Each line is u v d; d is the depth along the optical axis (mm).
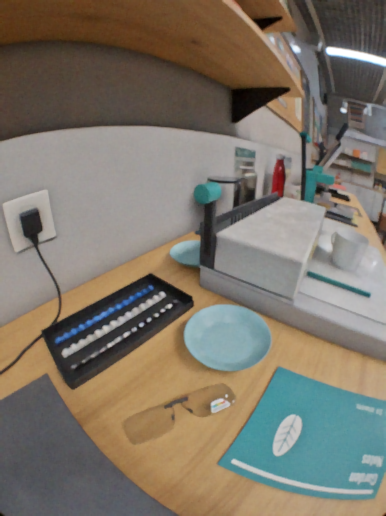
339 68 2182
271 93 513
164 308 325
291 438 134
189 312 326
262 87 520
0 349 202
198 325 287
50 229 294
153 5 132
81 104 271
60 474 65
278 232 328
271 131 967
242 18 165
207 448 138
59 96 230
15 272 261
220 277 346
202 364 238
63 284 348
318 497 56
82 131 285
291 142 1340
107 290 371
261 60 322
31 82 175
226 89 567
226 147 646
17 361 194
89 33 173
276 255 266
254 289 309
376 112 3022
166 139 443
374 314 231
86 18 125
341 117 3840
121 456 122
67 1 66
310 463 99
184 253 498
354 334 217
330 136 4327
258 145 841
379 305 247
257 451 128
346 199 1289
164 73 371
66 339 249
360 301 264
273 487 86
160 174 467
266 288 294
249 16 357
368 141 3580
